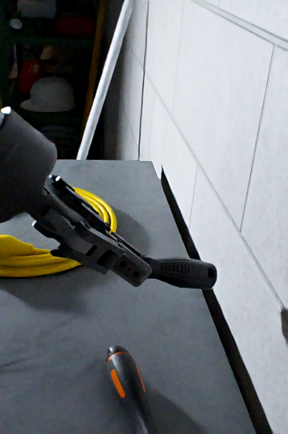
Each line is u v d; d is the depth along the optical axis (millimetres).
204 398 489
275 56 462
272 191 468
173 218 805
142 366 520
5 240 650
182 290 639
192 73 763
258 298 503
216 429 459
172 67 905
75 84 2949
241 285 551
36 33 2347
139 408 447
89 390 488
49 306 594
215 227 646
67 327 564
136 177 933
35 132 371
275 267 462
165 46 969
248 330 531
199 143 723
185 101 808
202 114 707
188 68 788
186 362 530
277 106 457
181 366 524
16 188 353
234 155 573
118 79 1829
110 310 595
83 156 1295
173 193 898
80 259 364
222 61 617
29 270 639
